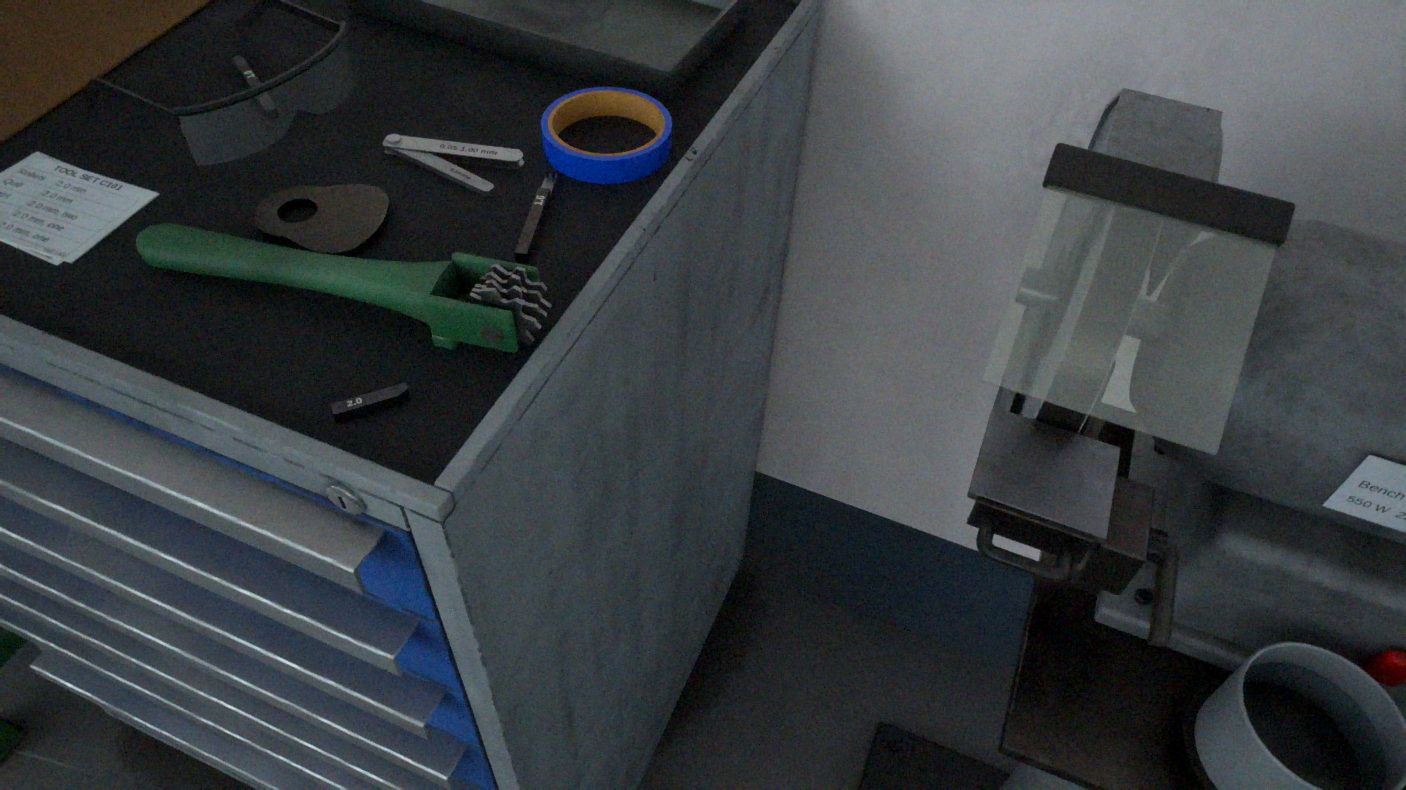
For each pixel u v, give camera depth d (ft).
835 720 4.689
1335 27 2.356
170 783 4.352
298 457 1.581
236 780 4.374
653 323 2.247
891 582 4.776
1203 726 1.877
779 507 4.708
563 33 2.561
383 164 2.149
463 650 1.912
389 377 1.729
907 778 4.446
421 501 1.521
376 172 2.129
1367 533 1.843
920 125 2.980
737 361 3.282
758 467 4.548
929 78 2.862
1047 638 2.091
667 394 2.568
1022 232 3.101
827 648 4.941
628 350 2.138
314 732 2.711
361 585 1.630
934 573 4.581
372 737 2.384
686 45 2.549
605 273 1.897
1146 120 1.636
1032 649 2.072
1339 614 1.833
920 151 3.043
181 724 3.556
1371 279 1.590
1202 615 1.988
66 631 2.908
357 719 2.412
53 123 2.196
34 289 1.837
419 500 1.522
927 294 3.430
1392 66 2.365
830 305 3.651
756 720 4.671
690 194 2.193
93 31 2.450
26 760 4.390
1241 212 1.363
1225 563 1.858
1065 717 1.974
